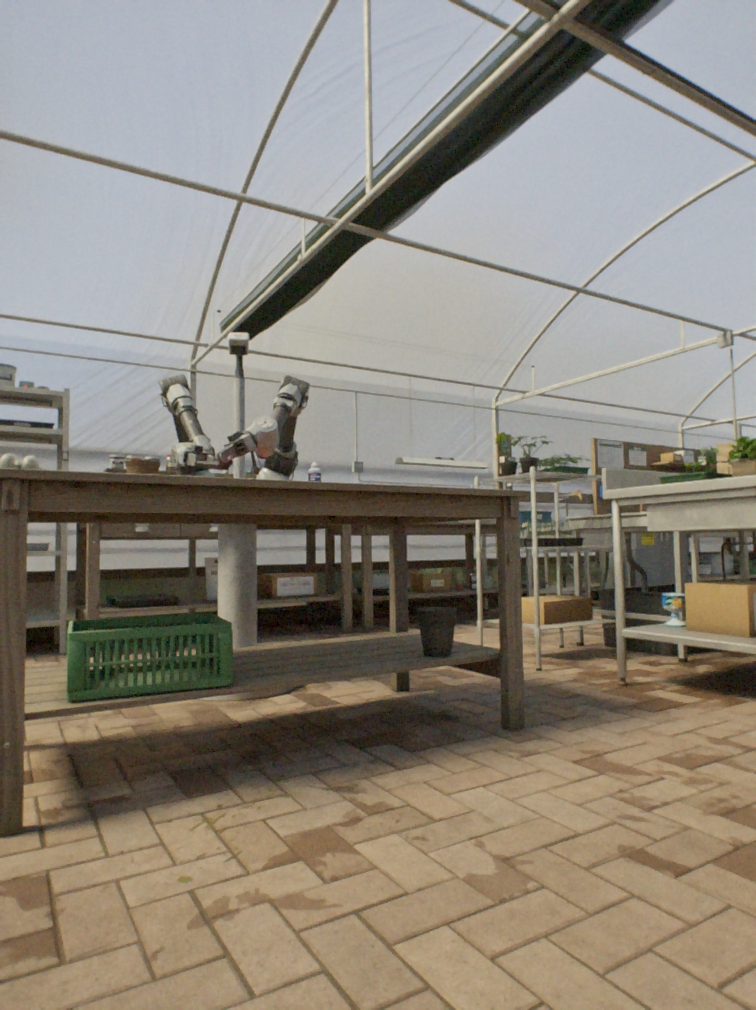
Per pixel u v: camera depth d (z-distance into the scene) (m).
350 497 1.883
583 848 1.302
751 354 7.197
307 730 2.180
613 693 2.648
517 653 2.159
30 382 4.006
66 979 0.921
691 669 3.114
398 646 2.367
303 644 2.445
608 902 1.101
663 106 3.614
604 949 0.973
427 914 1.075
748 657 3.407
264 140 3.628
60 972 0.937
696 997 0.864
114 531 3.822
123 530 3.848
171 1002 0.871
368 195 2.558
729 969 0.920
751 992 0.870
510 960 0.952
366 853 1.296
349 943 0.999
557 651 3.702
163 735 2.133
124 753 1.954
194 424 2.388
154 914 1.086
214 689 1.685
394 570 2.757
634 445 7.337
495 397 6.395
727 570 7.499
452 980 0.909
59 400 4.065
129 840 1.366
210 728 2.217
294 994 0.886
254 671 1.921
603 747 1.944
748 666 3.166
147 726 2.250
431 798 1.572
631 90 3.473
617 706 2.434
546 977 0.912
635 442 7.350
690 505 2.564
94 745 2.031
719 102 2.065
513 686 2.141
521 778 1.700
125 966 0.949
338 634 4.570
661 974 0.913
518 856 1.279
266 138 3.617
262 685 1.751
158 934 1.029
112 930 1.041
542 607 3.323
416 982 0.907
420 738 2.067
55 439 4.099
